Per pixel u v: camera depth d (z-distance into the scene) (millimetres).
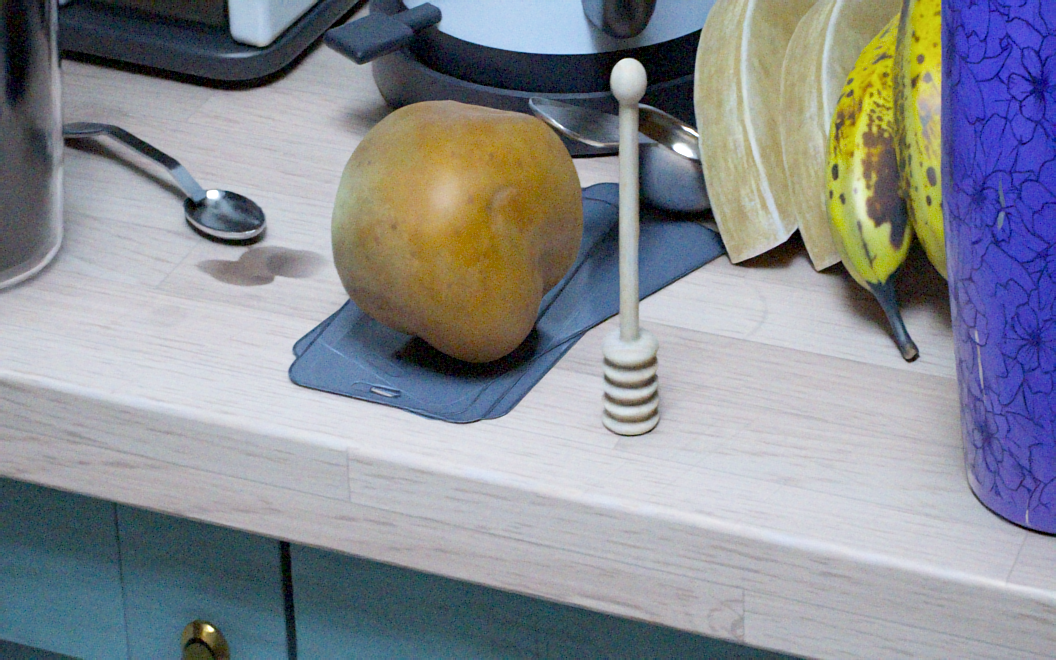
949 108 970
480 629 1100
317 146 1253
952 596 991
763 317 1126
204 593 1145
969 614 991
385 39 1226
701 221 1189
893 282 1101
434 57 1261
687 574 1029
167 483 1103
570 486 1038
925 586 994
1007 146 948
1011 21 931
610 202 1201
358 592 1116
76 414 1108
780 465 1044
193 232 1196
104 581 1162
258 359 1115
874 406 1073
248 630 1143
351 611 1120
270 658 1144
